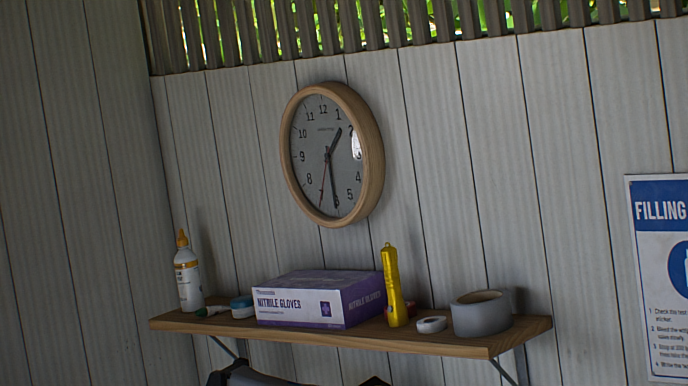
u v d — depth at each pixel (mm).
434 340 2483
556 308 2492
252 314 2891
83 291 3036
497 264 2568
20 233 2934
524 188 2493
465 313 2454
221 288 3127
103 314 3070
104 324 3071
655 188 2299
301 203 2826
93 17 3065
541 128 2442
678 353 2326
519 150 2485
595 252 2412
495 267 2573
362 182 2699
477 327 2450
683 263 2288
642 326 2366
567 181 2425
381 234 2756
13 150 2925
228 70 2978
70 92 3022
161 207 3181
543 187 2463
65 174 3011
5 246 2909
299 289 2724
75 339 3020
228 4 2954
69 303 3012
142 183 3147
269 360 3061
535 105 2442
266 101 2912
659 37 2247
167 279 3188
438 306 2688
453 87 2563
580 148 2393
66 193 3012
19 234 2932
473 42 2512
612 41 2310
